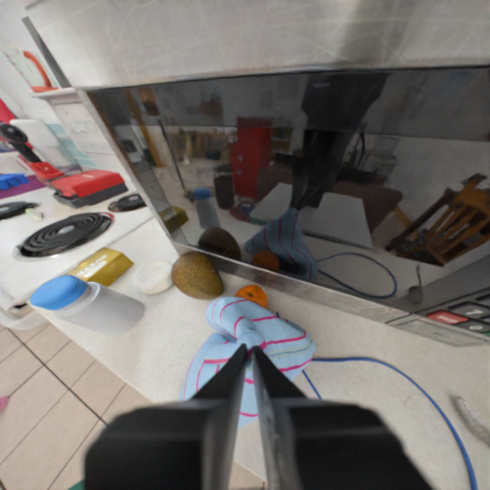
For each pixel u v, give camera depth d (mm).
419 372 169
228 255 214
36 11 81
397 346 189
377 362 174
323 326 209
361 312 195
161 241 343
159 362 175
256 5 55
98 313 159
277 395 51
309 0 51
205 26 64
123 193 555
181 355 181
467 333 149
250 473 581
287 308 229
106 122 122
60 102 521
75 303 140
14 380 771
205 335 199
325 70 62
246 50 65
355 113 68
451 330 156
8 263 289
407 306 154
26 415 678
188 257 199
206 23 63
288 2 52
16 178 597
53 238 329
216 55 70
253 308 171
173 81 84
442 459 123
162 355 181
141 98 97
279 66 65
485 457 123
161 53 76
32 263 290
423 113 60
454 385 159
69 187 420
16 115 697
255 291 197
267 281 227
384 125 67
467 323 137
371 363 176
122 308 185
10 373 792
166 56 76
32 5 79
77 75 100
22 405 703
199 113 92
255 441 132
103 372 813
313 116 74
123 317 186
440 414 143
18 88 617
